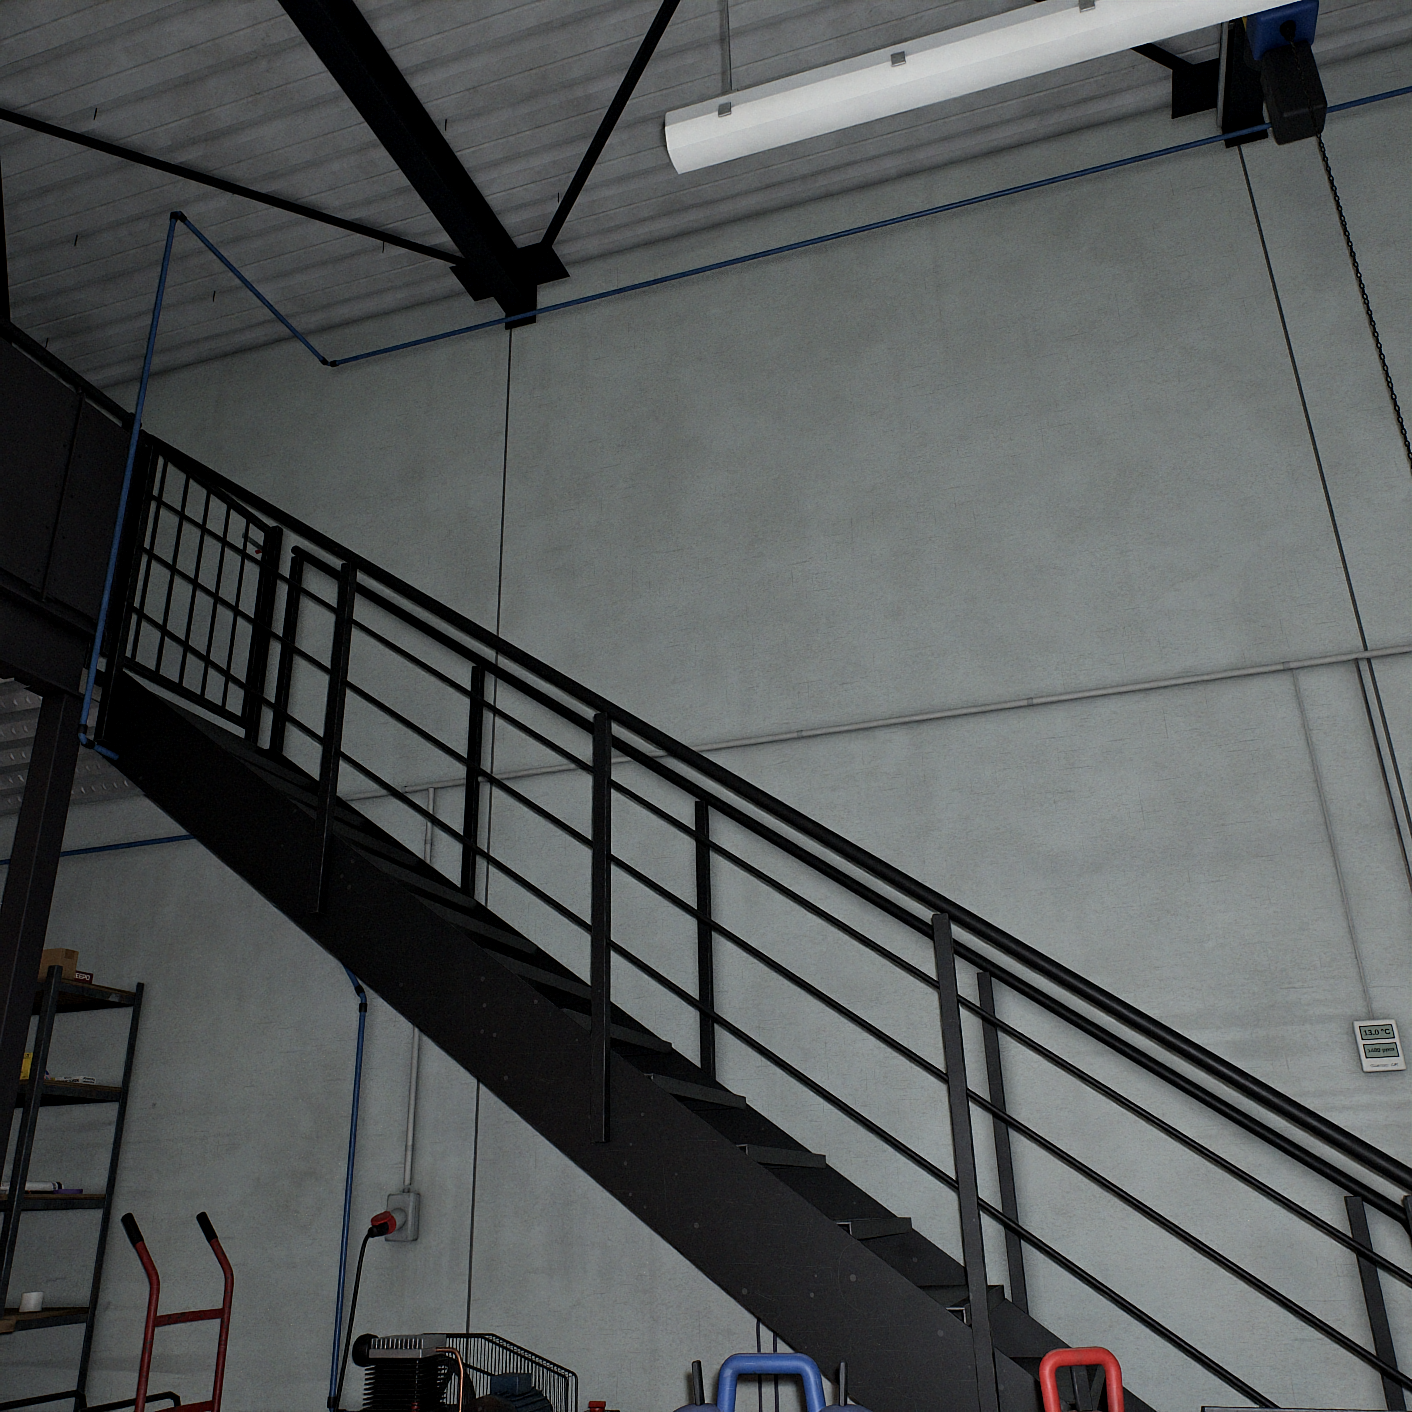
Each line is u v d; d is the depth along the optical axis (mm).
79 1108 4797
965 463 4581
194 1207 4488
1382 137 4518
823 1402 1761
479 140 4926
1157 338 4515
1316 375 4270
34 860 3920
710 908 4254
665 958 4260
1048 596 4291
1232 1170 2688
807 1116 3922
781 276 5172
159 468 5960
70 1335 4462
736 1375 1802
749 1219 2993
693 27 4483
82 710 4055
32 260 5480
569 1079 3263
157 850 5129
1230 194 4634
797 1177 3811
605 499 5046
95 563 4321
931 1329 2785
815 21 4482
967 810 4111
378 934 3603
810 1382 1768
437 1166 4251
